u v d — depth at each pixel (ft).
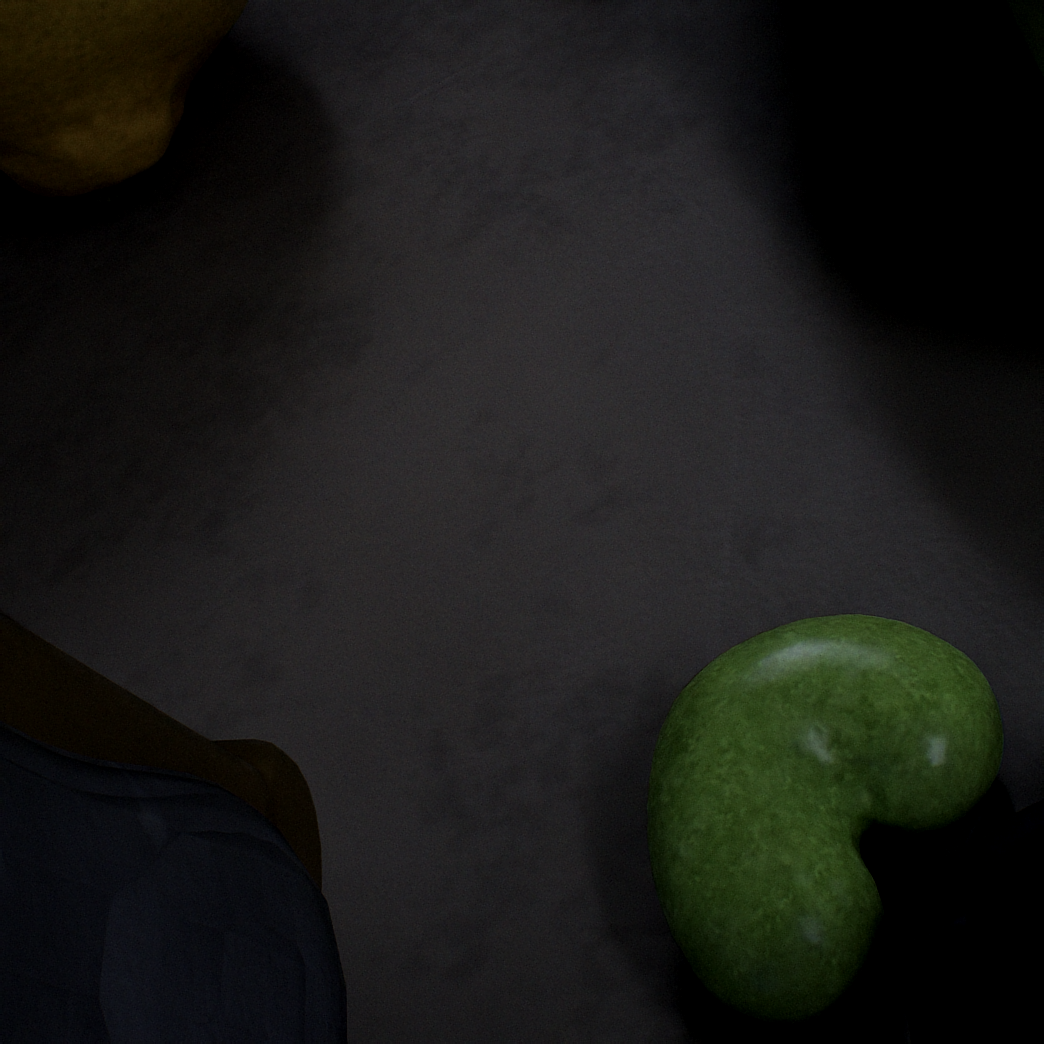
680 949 0.611
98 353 0.854
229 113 0.913
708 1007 0.597
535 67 0.856
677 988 0.604
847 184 0.757
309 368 0.804
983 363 0.690
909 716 0.581
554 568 0.707
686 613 0.677
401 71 0.886
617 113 0.822
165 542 0.779
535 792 0.660
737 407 0.717
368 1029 0.633
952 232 0.727
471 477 0.743
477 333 0.782
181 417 0.814
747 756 0.582
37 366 0.863
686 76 0.820
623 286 0.768
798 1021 0.570
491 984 0.627
